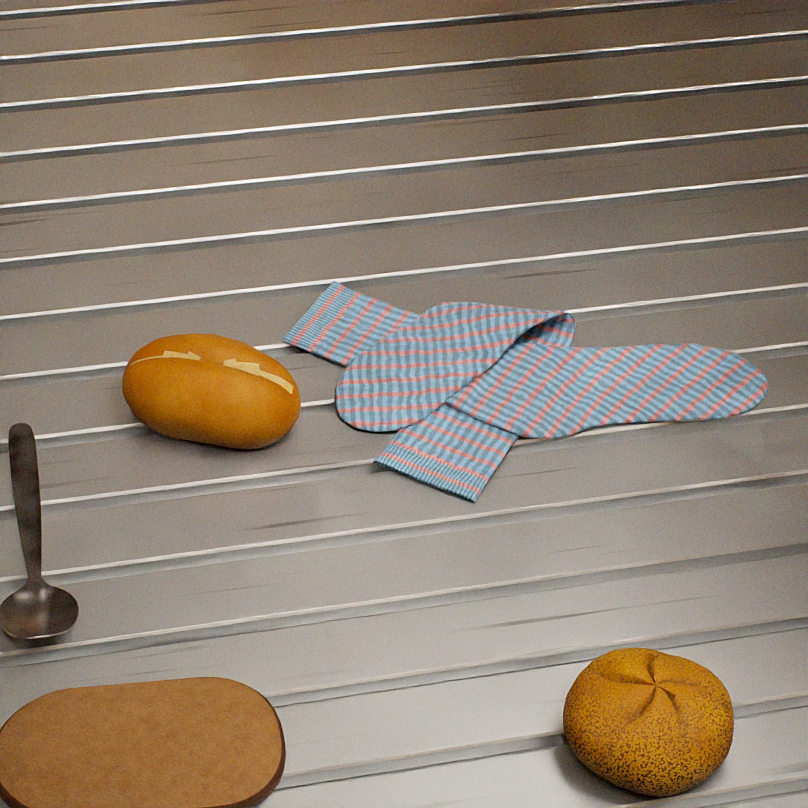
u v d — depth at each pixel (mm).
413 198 1551
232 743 1212
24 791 1182
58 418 1384
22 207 1522
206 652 1267
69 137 1572
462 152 1589
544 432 1396
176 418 1356
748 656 1290
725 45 1708
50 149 1562
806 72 1681
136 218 1517
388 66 1652
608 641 1291
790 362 1462
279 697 1253
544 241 1529
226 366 1360
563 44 1685
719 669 1282
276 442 1382
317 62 1650
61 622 1265
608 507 1375
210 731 1216
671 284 1507
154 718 1220
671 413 1416
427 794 1210
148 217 1519
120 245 1498
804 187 1587
